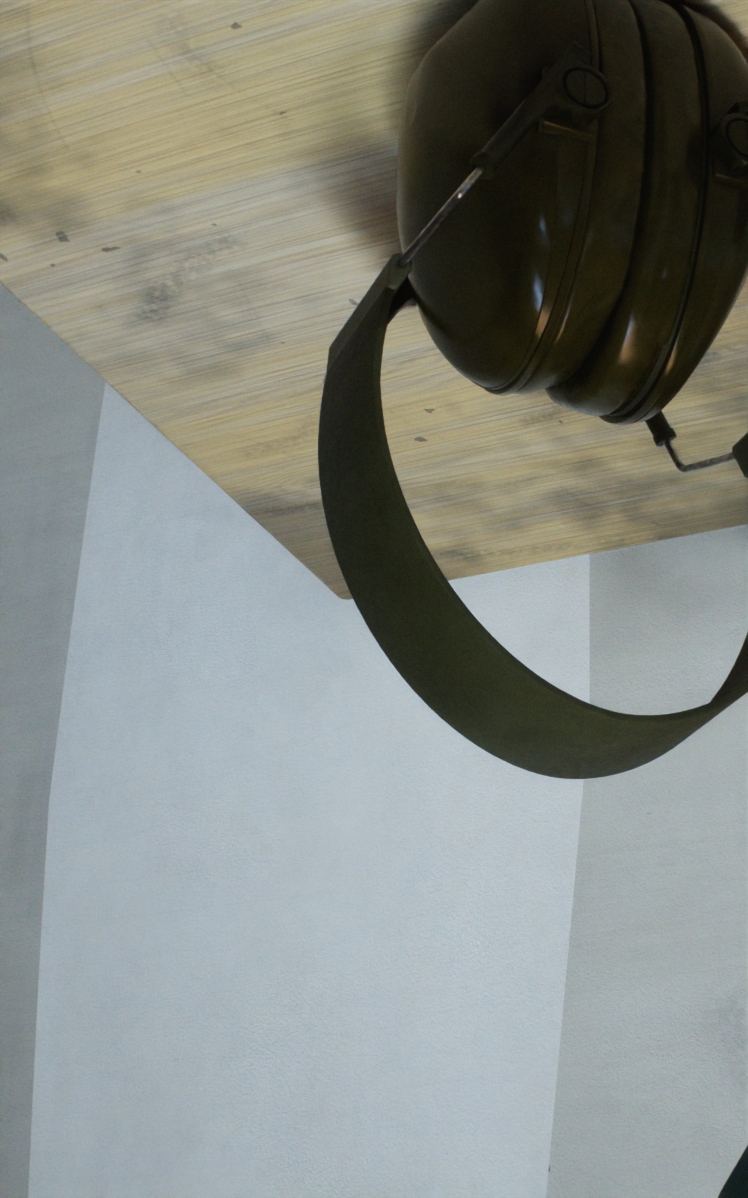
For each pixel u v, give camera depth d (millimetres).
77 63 551
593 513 764
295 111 570
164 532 879
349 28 540
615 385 494
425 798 782
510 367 488
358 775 797
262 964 781
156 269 634
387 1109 739
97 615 876
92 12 533
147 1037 788
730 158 487
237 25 539
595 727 450
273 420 710
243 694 832
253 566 854
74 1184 775
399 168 513
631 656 773
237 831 808
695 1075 702
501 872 758
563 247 475
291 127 576
